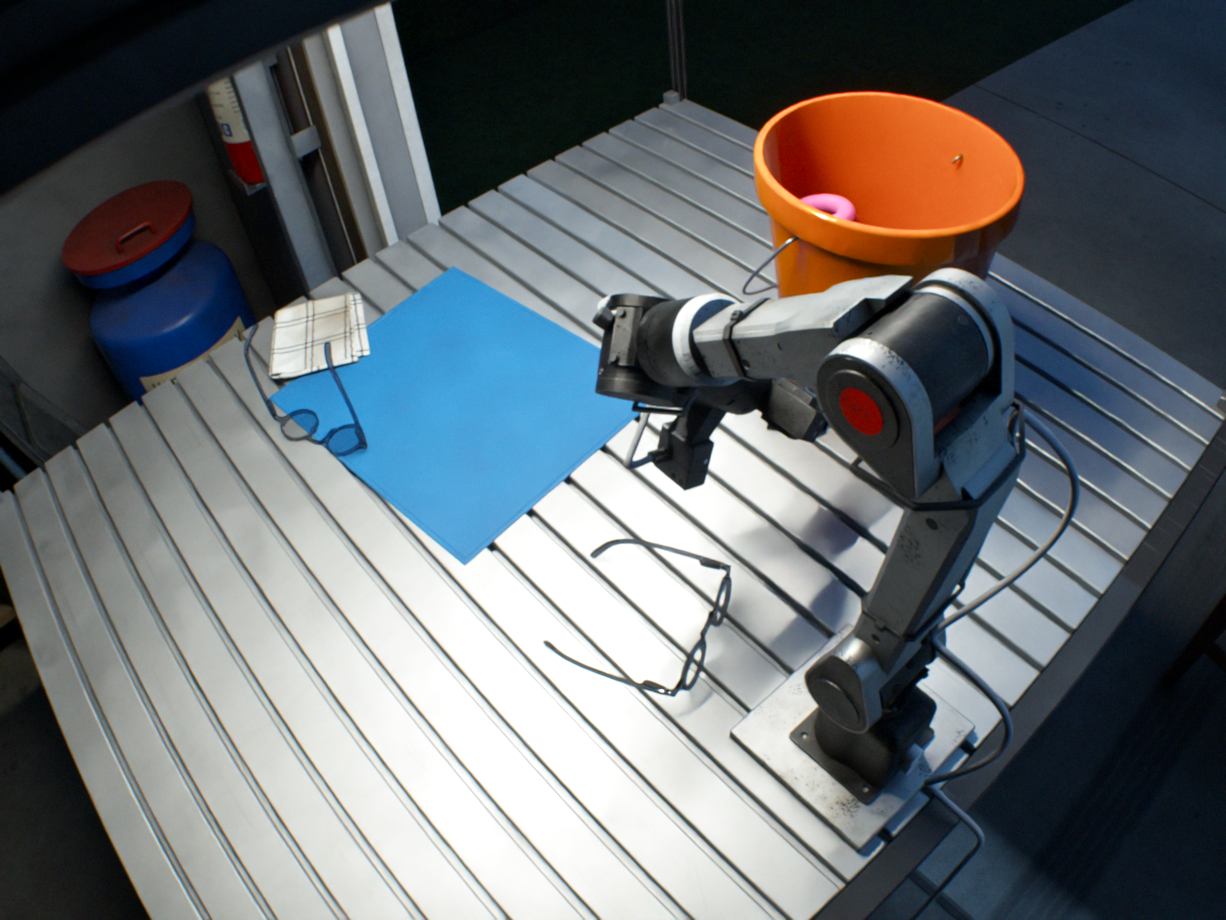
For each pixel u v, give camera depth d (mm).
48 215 1898
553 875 716
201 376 1144
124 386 1960
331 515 974
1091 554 846
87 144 54
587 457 990
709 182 1315
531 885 700
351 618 885
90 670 862
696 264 1187
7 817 1630
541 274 1203
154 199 1839
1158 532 855
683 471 750
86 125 53
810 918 660
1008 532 889
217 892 703
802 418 718
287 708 823
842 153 962
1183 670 1547
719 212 1258
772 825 727
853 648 600
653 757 766
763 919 664
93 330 1874
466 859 718
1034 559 590
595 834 726
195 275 1916
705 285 1158
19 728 1779
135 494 1020
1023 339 1048
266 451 1043
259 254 2317
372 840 734
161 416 1103
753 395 730
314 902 697
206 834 741
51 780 1692
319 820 748
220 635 889
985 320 439
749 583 871
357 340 1144
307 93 1321
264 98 1285
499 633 874
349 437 1043
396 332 1154
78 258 1731
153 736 809
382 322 1170
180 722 818
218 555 949
